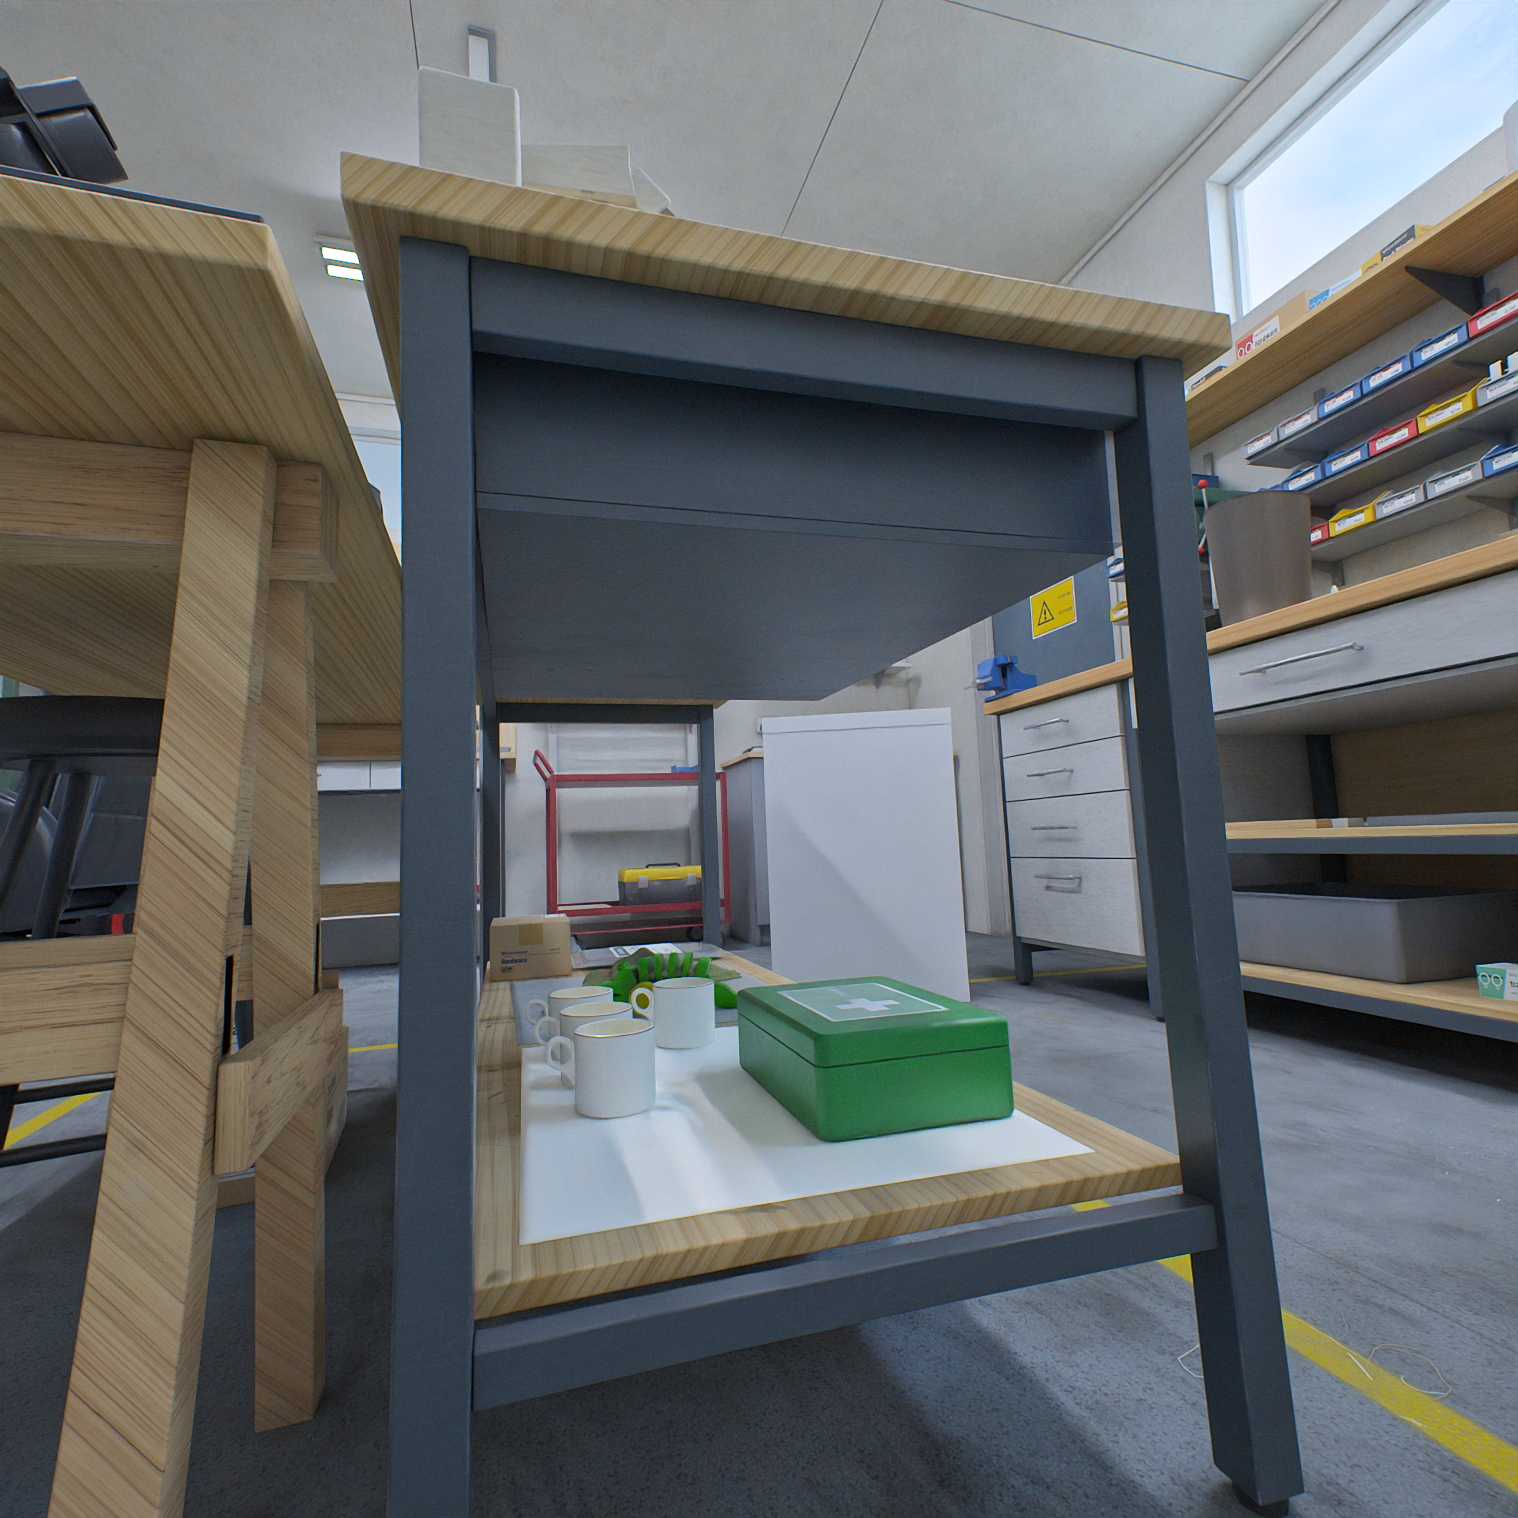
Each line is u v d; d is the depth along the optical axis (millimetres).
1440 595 1425
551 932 1707
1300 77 2426
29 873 1959
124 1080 455
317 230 2989
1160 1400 705
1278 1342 601
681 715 2202
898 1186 610
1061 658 3582
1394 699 1672
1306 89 2429
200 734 517
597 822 4128
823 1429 681
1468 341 1850
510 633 902
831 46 2380
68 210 399
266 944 692
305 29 2294
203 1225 459
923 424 686
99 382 514
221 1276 982
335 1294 926
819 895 2439
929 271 595
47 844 1978
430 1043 465
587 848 4100
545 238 519
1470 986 1575
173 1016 469
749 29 2323
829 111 2580
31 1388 799
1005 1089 744
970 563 731
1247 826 1861
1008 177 2864
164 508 588
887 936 2405
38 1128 1594
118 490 581
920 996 863
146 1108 454
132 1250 435
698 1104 816
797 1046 748
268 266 422
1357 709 1798
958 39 2379
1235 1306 596
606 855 4123
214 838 502
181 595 539
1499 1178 1123
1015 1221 1024
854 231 3073
